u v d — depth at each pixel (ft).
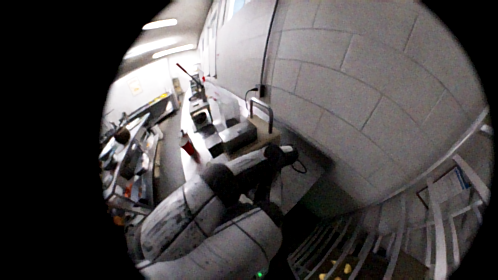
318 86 1.335
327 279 0.719
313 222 3.759
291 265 1.637
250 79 2.184
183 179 3.081
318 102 1.500
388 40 0.316
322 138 1.835
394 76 0.573
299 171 1.908
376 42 0.431
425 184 0.706
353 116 1.260
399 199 1.176
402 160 0.974
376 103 0.939
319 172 2.015
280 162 0.290
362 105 1.087
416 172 0.822
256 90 1.987
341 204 2.432
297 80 1.479
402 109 0.716
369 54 0.602
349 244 1.190
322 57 0.992
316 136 1.901
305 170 1.977
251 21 0.863
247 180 0.200
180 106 7.251
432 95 0.308
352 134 1.413
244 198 1.363
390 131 0.972
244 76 2.268
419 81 0.363
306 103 1.649
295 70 1.374
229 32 1.340
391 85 0.668
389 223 1.505
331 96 1.308
